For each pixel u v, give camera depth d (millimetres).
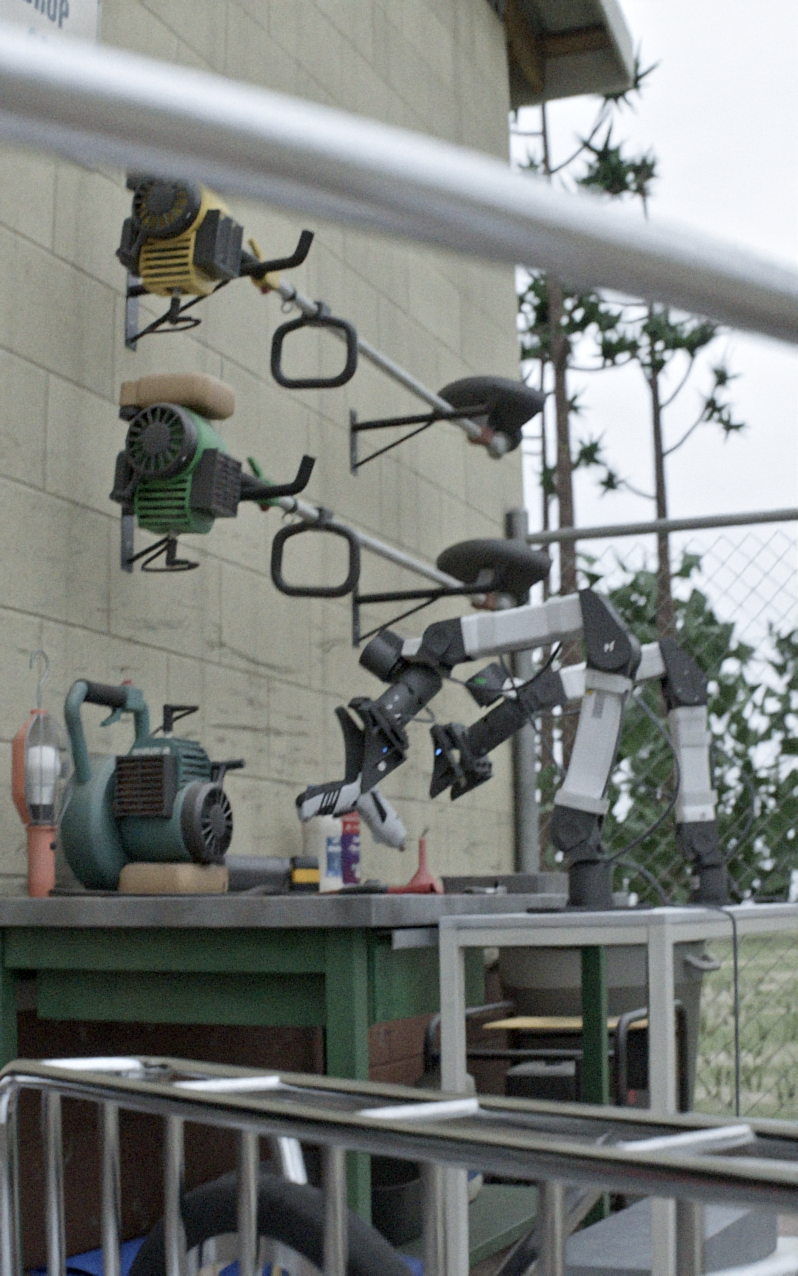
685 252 461
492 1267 3451
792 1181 803
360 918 2167
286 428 3606
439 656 2497
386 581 4068
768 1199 812
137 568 2988
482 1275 3374
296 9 3807
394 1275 1152
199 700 3166
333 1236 1115
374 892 2309
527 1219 2966
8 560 2619
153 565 3042
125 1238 2761
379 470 4078
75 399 2831
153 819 2568
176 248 2738
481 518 4758
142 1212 2820
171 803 2557
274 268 2915
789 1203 801
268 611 3464
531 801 4820
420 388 3727
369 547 3403
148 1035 2897
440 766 2963
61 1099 2629
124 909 2298
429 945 2360
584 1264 2317
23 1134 2523
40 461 2721
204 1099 1251
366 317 4071
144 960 2319
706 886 2893
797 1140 962
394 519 4145
